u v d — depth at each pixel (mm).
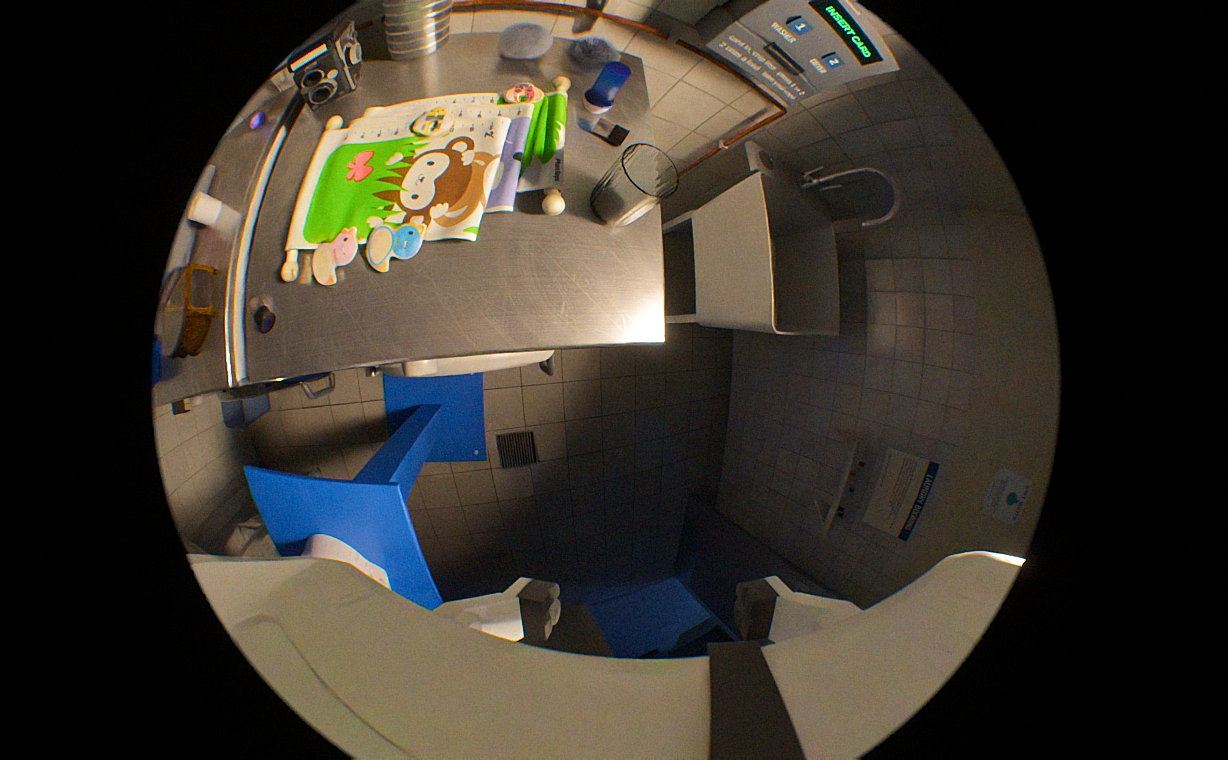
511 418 1241
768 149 544
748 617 58
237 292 113
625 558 1692
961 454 405
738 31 128
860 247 807
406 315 233
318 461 839
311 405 806
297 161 105
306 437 800
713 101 397
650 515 1697
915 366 651
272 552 479
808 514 1187
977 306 306
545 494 1372
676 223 951
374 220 188
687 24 171
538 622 64
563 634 1328
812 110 309
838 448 1047
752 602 57
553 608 75
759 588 63
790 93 235
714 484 1905
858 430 942
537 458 1322
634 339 341
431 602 297
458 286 250
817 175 545
